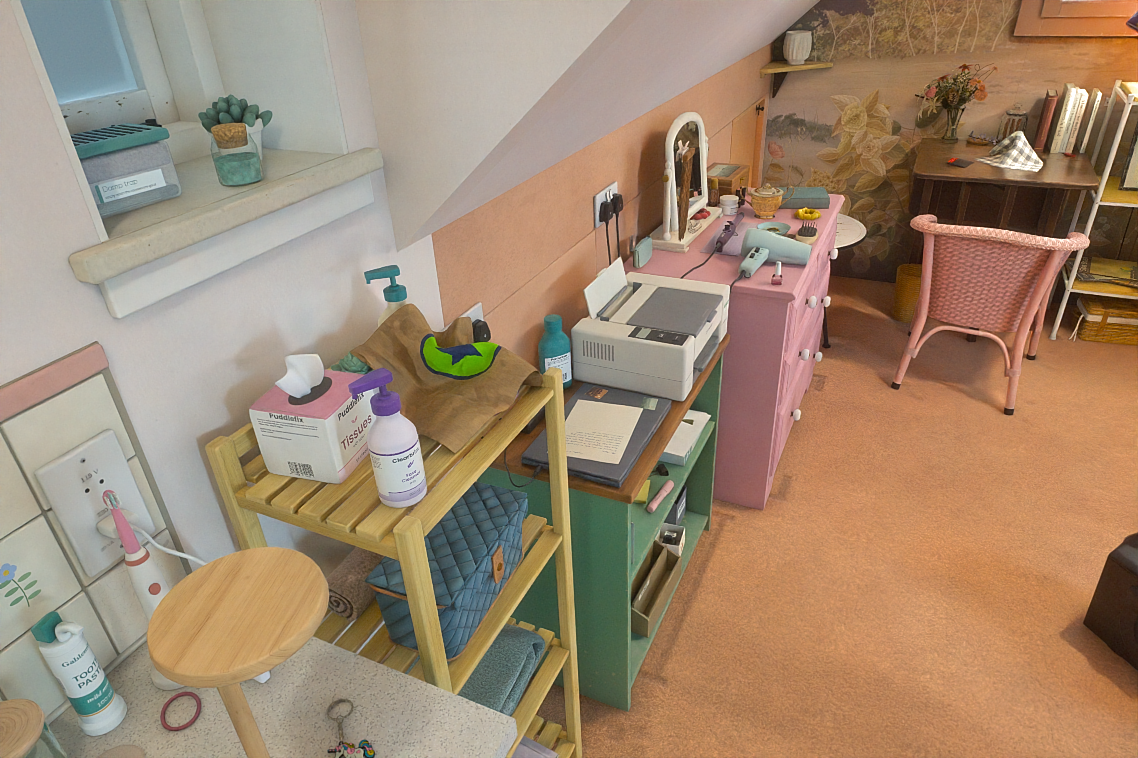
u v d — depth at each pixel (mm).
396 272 1100
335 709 848
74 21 1034
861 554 2233
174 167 1093
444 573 1059
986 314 2789
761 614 2052
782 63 3584
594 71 1139
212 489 1011
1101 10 3012
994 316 2779
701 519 2305
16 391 747
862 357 3265
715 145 3011
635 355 1711
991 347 3293
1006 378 3063
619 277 1941
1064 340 3320
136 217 883
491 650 1385
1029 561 2180
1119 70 3124
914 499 2438
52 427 789
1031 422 2786
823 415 2885
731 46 2342
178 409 938
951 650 1923
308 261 1093
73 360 794
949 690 1823
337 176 1071
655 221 2504
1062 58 3185
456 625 1056
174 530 961
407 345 1108
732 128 3206
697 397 2124
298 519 945
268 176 1024
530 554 1272
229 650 516
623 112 1835
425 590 913
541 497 1572
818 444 2723
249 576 577
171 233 849
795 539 2300
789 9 2691
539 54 1001
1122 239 3407
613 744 1737
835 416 2876
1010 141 3090
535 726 1659
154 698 871
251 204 943
